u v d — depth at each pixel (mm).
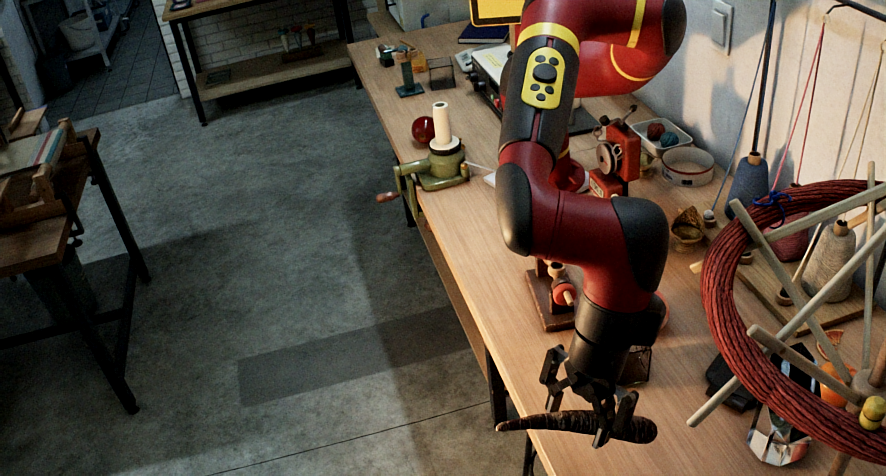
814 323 765
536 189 811
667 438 1068
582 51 1354
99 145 4288
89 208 3643
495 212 1616
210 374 2528
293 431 2275
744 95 1499
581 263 817
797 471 984
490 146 1864
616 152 1482
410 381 2399
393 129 2008
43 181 2033
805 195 815
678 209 1519
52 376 2605
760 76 1423
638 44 1008
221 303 2854
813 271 1226
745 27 1425
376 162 3630
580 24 971
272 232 3227
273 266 3016
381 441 2206
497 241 1528
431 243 2677
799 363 661
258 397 2413
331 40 4709
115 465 2223
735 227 776
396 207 3269
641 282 805
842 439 545
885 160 1134
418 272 2868
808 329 1189
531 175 821
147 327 2783
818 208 829
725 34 1488
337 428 2267
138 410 2415
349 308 2739
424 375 2414
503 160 856
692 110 1735
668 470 1022
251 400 2405
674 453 1044
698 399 1121
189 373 2544
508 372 1223
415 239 3051
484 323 1329
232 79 4369
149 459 2233
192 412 2386
